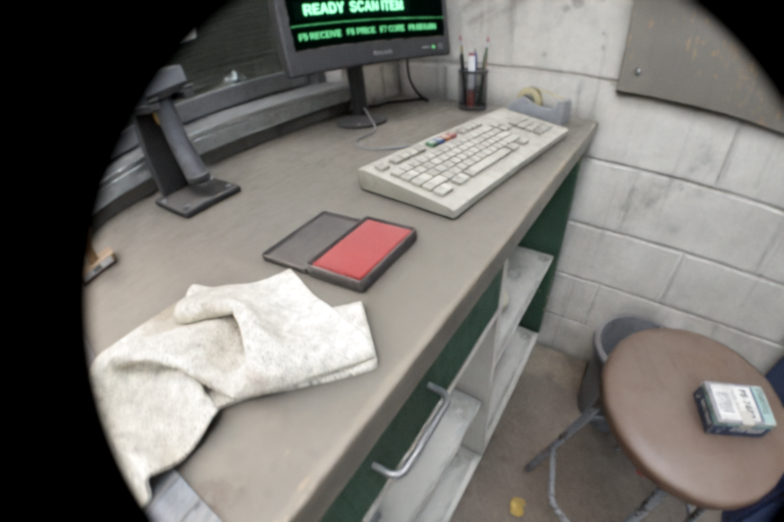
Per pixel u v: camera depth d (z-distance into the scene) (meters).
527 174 0.543
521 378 1.334
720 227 0.838
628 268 1.049
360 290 0.320
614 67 0.741
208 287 0.308
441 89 0.981
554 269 1.128
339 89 0.798
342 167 0.564
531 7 0.739
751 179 0.732
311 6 0.487
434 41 0.707
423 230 0.411
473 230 0.412
